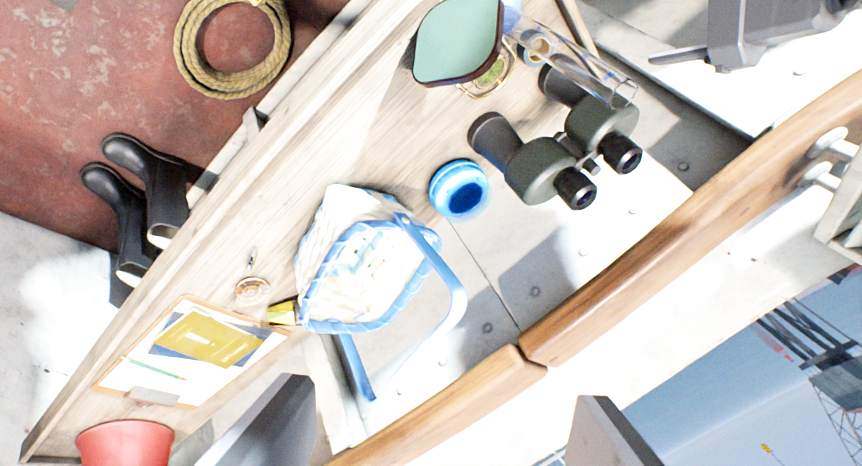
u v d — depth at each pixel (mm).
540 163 479
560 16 490
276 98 1371
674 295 587
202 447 1000
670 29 590
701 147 509
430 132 557
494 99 551
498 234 684
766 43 297
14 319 1114
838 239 407
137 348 661
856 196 337
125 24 1071
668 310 589
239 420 82
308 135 503
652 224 524
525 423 679
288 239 608
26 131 1162
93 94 1166
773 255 524
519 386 572
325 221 528
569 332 495
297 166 529
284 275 657
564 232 609
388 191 605
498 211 700
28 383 1031
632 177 564
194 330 655
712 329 547
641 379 589
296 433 91
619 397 601
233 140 1425
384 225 481
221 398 859
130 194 1386
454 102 535
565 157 471
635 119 453
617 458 69
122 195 1348
